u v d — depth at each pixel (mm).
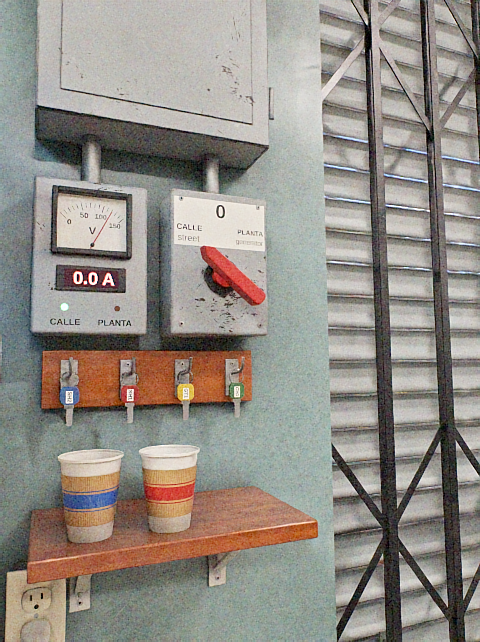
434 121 1088
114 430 718
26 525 665
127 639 700
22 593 617
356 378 1138
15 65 709
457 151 1317
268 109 753
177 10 708
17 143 701
